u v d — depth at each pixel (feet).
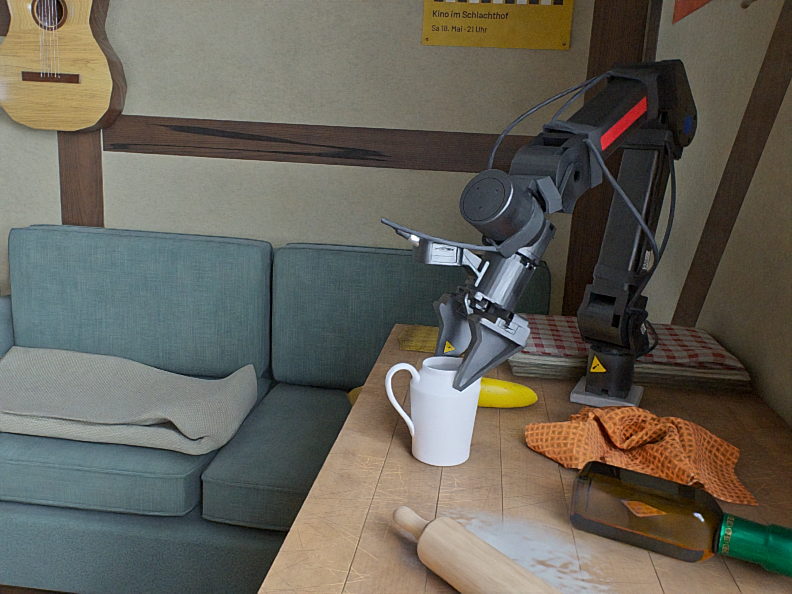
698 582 1.971
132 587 5.360
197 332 6.795
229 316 6.727
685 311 4.805
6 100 7.214
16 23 7.066
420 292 6.442
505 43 6.928
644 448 2.621
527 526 2.203
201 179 7.580
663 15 6.165
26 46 7.093
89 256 6.777
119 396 6.094
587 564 2.023
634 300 3.035
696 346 3.787
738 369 3.490
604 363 3.224
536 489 2.439
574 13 6.803
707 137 4.638
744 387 3.506
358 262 6.481
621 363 3.207
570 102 2.841
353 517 2.202
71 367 6.534
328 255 6.522
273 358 6.819
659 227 5.699
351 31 7.088
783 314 3.290
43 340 7.017
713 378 3.496
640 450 2.646
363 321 6.572
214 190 7.586
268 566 5.182
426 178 7.284
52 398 5.975
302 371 6.749
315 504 2.266
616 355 3.203
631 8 6.729
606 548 2.108
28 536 5.383
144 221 7.753
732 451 2.669
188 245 6.667
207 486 5.192
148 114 7.511
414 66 7.080
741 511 2.370
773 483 2.583
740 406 3.339
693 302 4.644
